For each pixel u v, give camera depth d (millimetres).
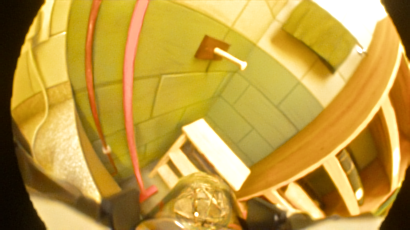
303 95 610
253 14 417
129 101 242
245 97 837
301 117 648
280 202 436
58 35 52
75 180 85
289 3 455
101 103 253
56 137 91
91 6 74
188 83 522
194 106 755
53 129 91
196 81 556
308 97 594
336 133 309
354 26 240
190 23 286
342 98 391
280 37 583
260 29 564
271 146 819
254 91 788
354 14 192
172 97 512
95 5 76
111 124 333
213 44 397
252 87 788
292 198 428
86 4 66
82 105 199
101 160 389
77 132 133
